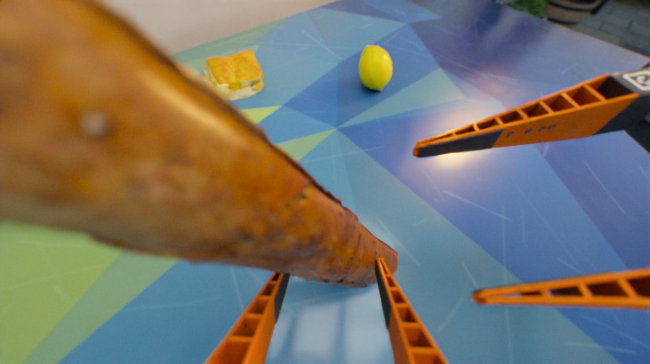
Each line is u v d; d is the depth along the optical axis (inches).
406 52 21.17
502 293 3.37
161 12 19.61
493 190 13.08
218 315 8.87
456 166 13.89
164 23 20.23
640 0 155.00
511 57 22.03
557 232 11.85
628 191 13.71
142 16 18.92
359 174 13.07
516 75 20.24
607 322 9.64
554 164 14.53
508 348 8.90
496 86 19.05
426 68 19.86
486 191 13.01
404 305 4.60
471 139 5.03
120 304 8.85
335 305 9.33
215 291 9.32
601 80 4.95
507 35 24.74
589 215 12.57
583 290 3.17
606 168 14.65
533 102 4.99
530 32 25.60
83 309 8.68
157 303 8.95
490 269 10.56
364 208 11.88
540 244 11.42
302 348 8.48
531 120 4.77
